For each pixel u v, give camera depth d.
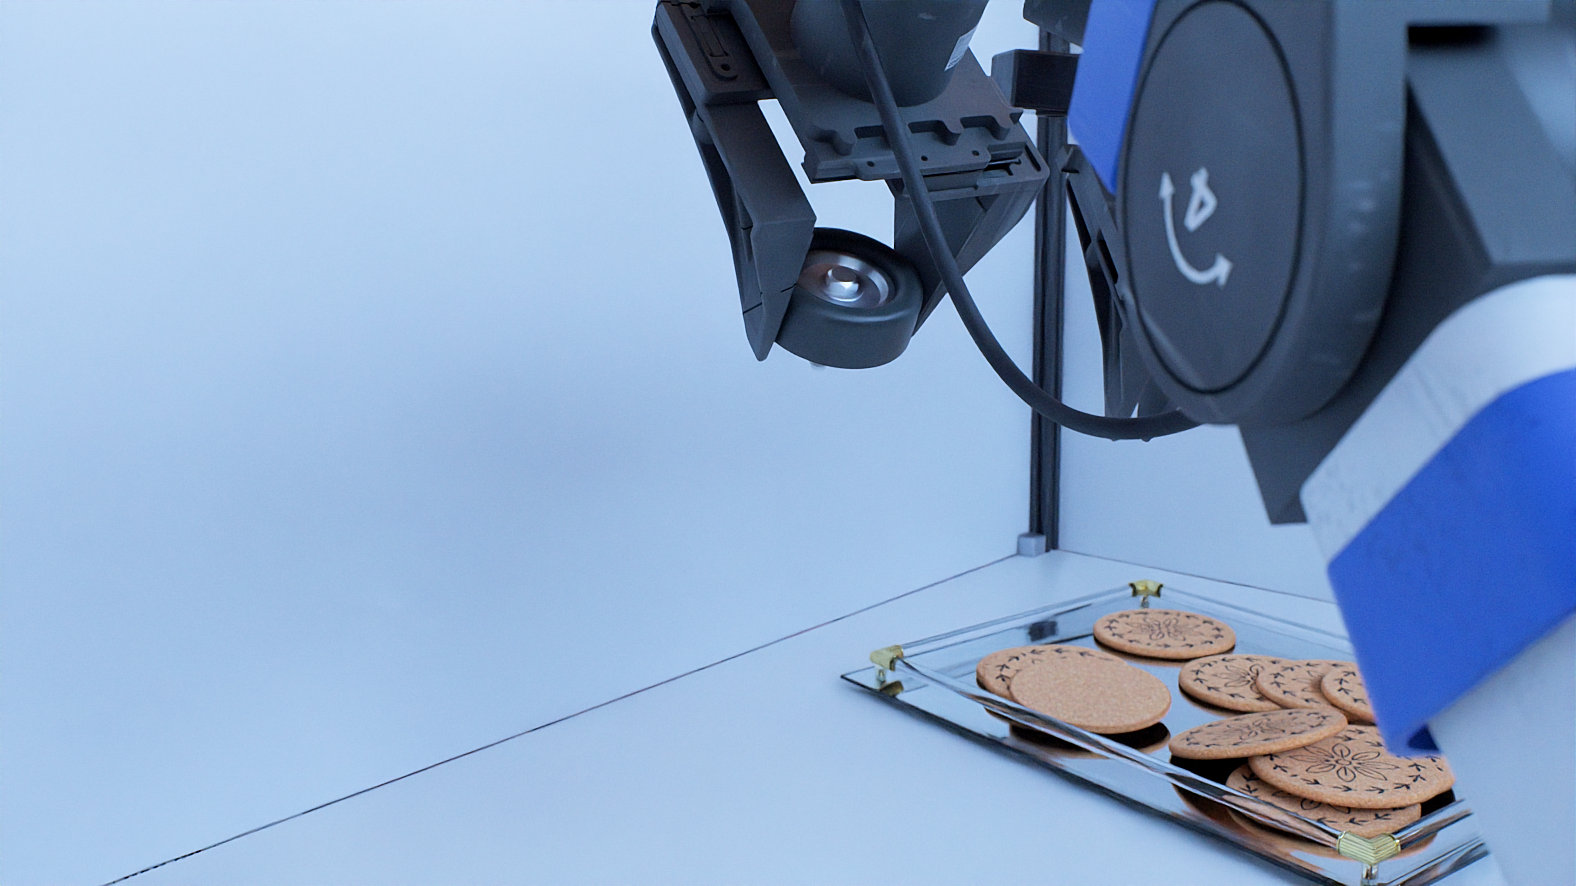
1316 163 0.184
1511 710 0.184
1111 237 0.656
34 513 0.731
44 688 0.745
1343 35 0.181
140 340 0.759
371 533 0.871
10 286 0.710
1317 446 0.210
